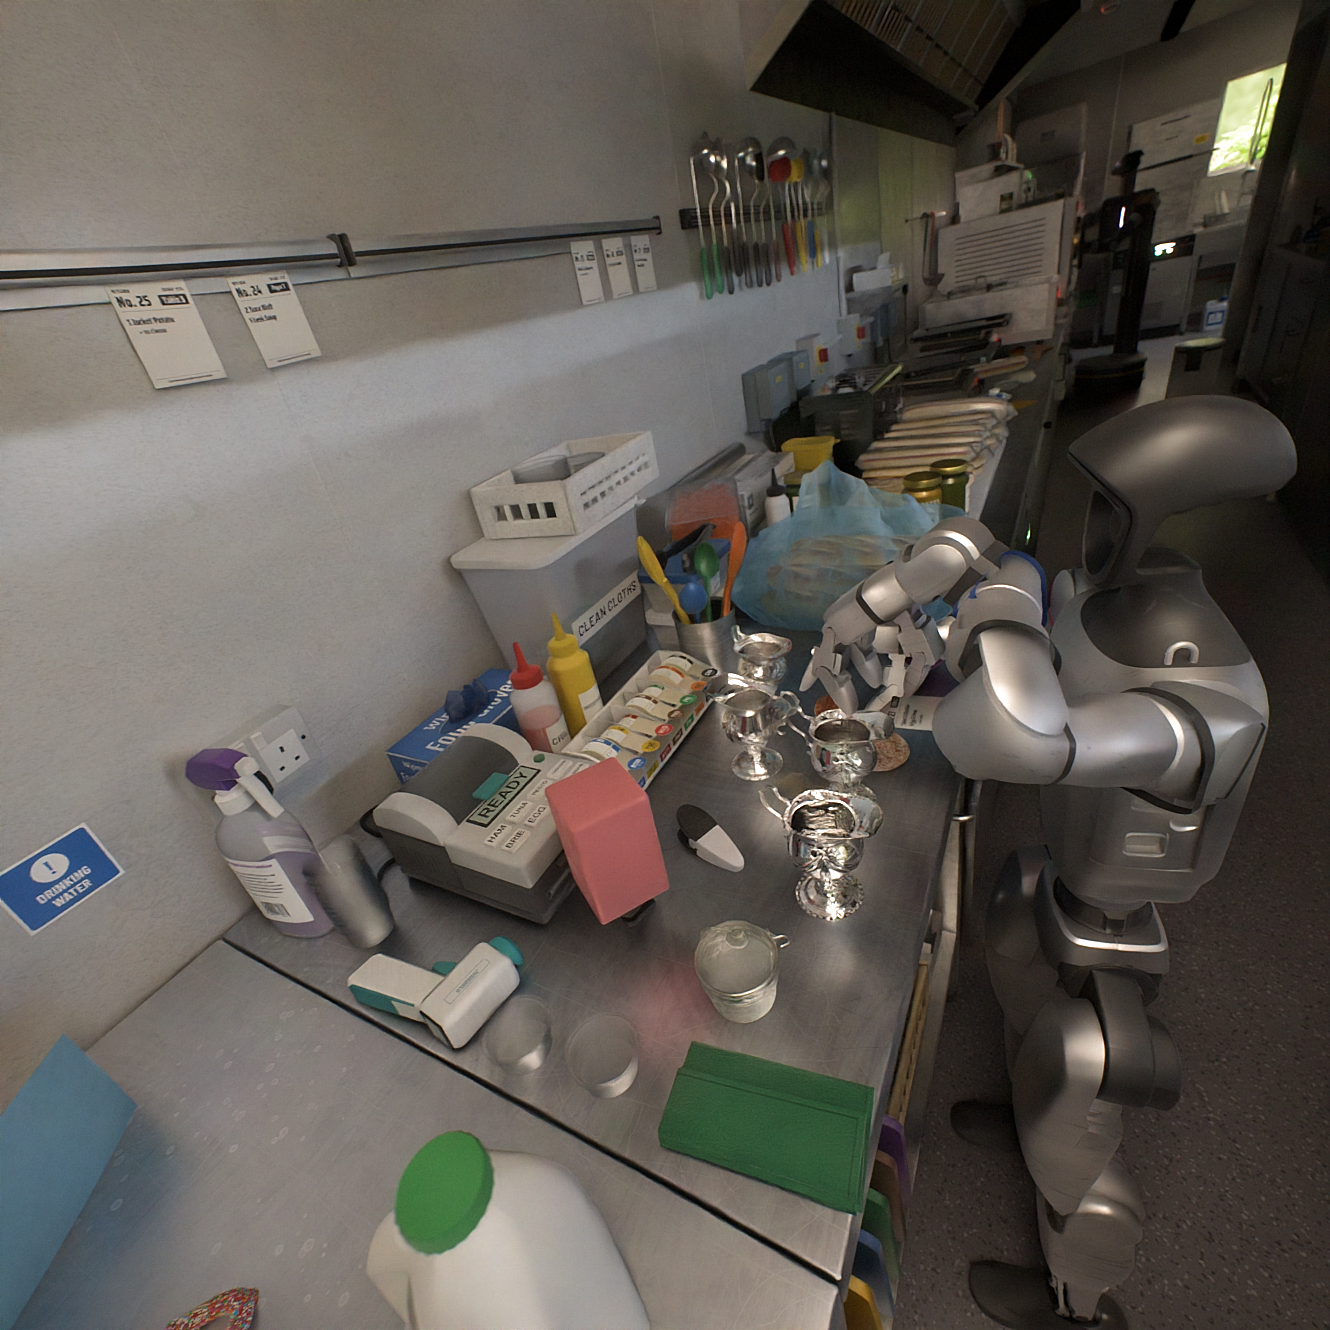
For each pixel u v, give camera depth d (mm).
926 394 2293
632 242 1456
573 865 666
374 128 927
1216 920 1526
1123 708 451
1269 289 4412
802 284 2369
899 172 3386
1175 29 5715
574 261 1297
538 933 730
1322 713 2012
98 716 711
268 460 839
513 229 1144
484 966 652
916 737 888
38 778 675
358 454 945
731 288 1825
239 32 781
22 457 646
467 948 731
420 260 1000
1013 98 6839
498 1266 294
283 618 872
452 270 1058
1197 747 459
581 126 1293
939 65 3341
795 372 2131
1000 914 951
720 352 1871
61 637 680
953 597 543
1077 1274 918
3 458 636
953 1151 1243
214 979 764
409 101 970
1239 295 5350
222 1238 534
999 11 3645
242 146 789
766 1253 457
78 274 659
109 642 714
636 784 630
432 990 642
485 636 1188
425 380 1032
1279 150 4920
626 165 1426
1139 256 5146
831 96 2448
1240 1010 1361
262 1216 541
